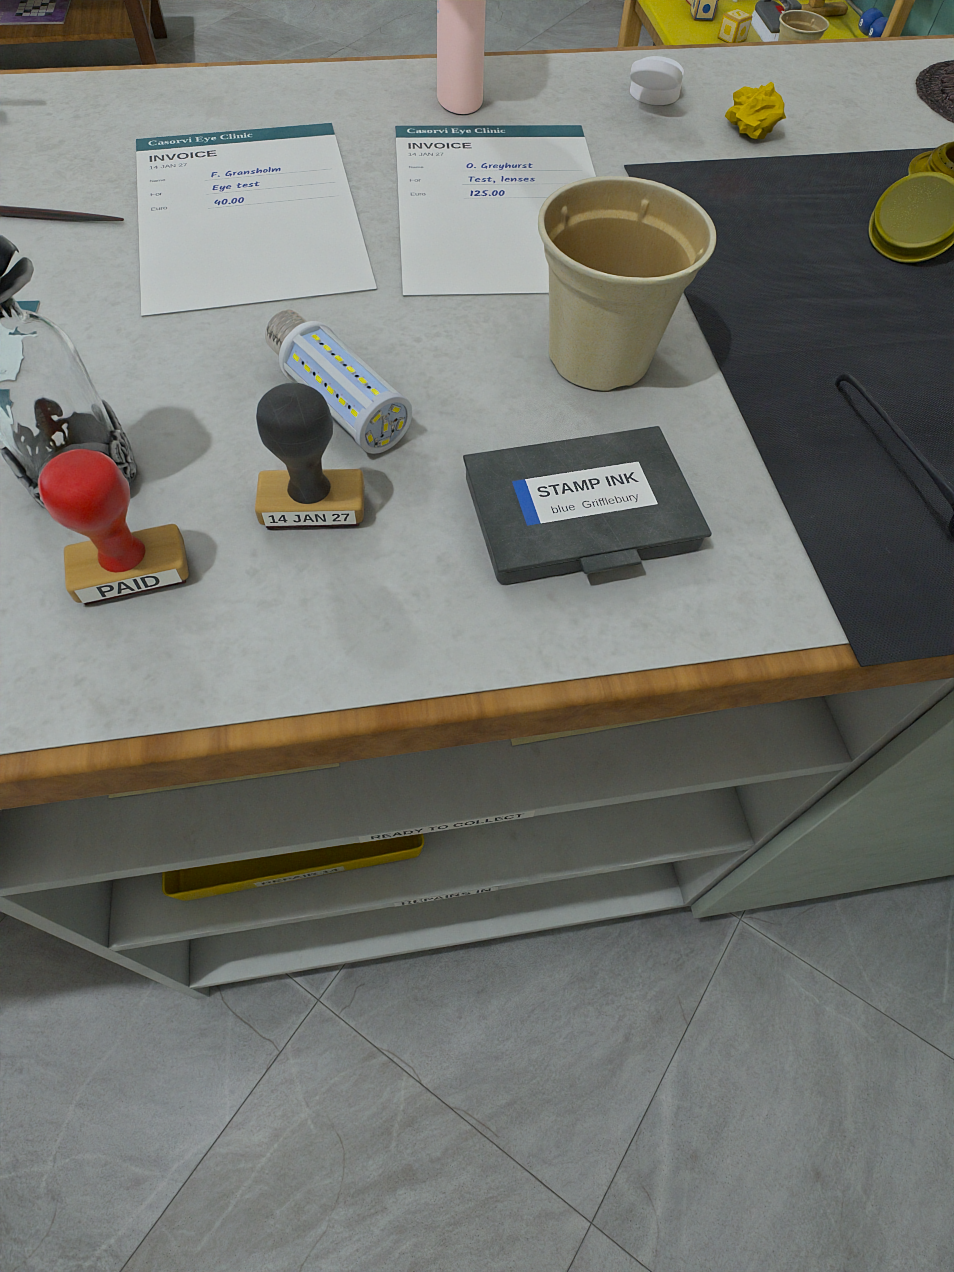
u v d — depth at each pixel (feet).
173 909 2.639
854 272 1.765
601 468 1.367
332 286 1.676
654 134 2.053
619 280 1.279
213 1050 3.579
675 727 2.185
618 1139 3.458
